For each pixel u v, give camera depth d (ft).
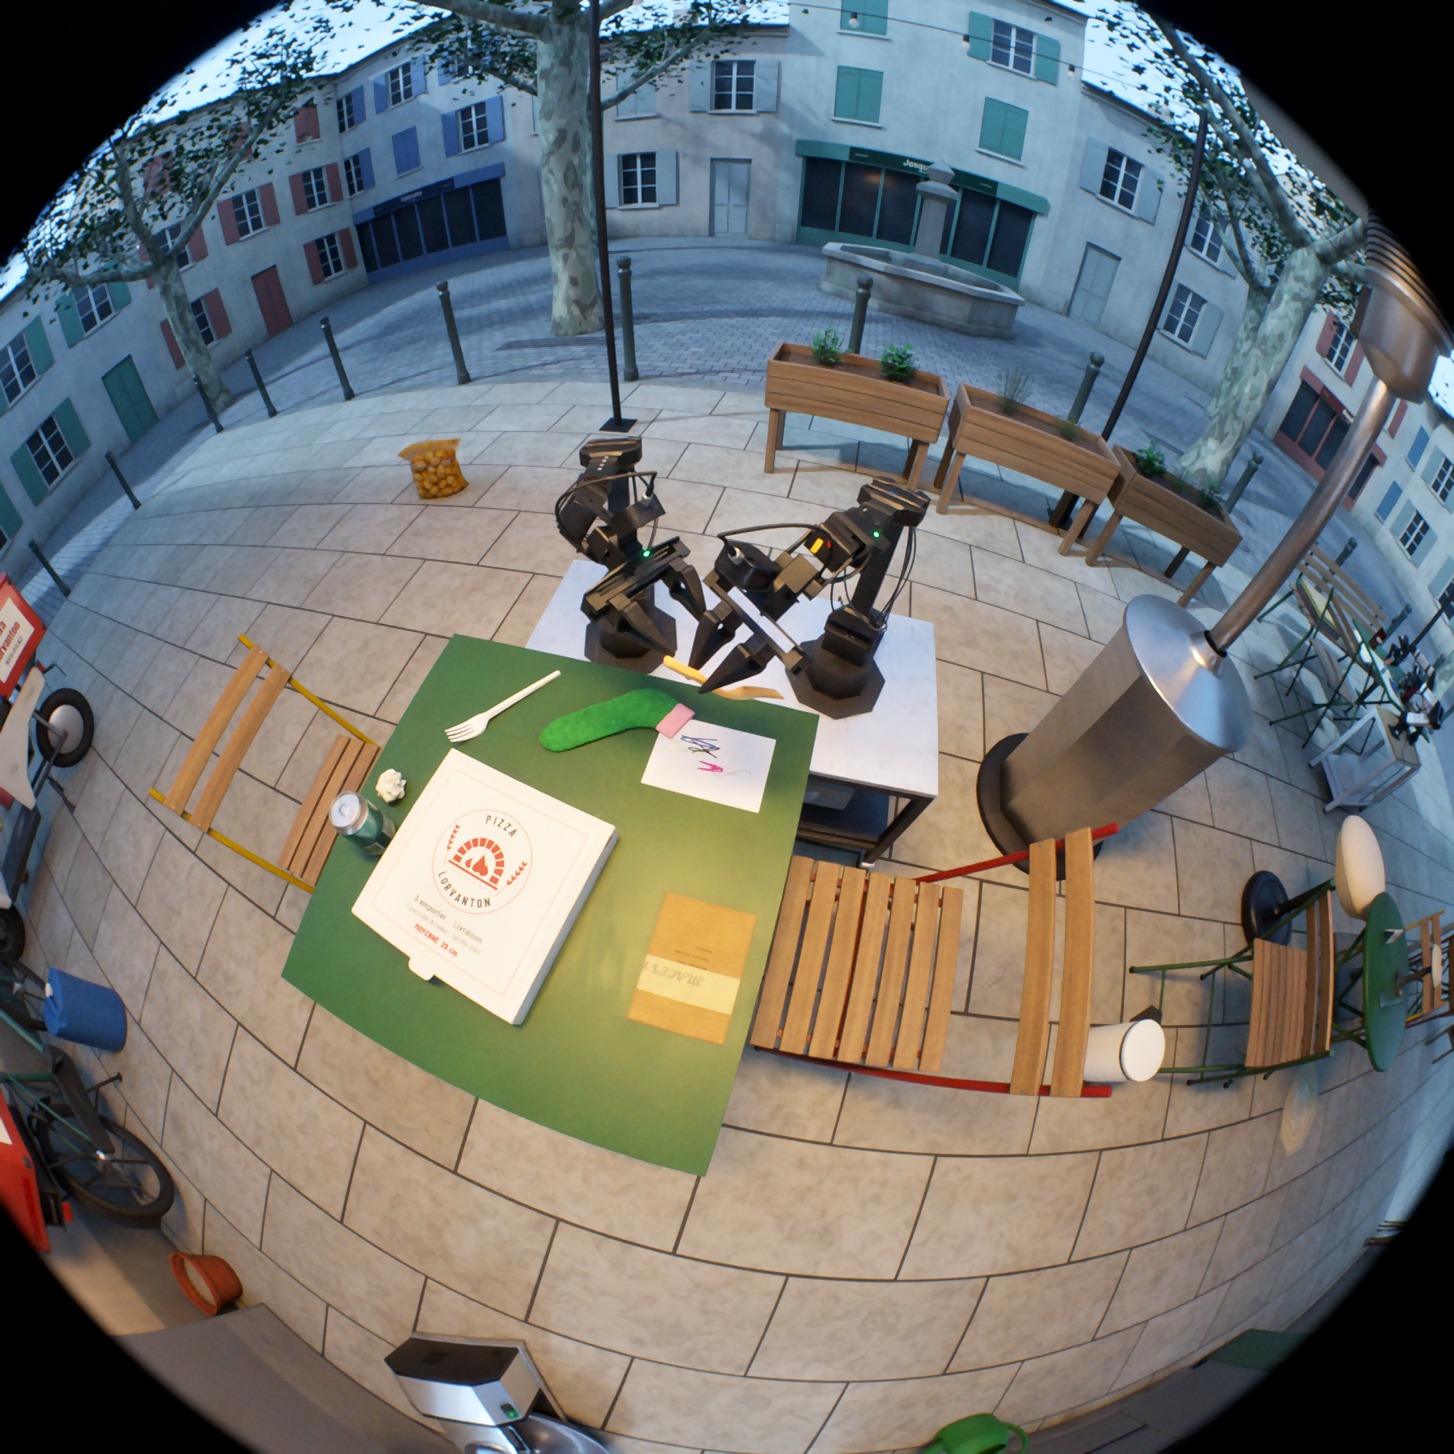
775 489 7.735
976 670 5.943
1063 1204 2.796
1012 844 4.651
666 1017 1.972
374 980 1.966
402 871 2.125
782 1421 1.677
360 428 9.934
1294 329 4.418
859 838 4.083
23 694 3.042
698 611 2.014
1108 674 3.270
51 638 6.919
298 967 1.942
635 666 3.570
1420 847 3.923
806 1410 1.758
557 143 7.249
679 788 2.528
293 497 8.384
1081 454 5.703
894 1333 2.269
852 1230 2.957
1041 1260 2.481
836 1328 2.374
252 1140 2.802
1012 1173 3.084
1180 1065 3.340
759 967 2.100
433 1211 2.858
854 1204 3.094
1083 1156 3.042
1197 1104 3.031
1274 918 3.725
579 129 7.077
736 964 2.094
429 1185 2.997
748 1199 3.159
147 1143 2.201
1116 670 3.161
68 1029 1.907
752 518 7.300
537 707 2.756
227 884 4.247
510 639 6.044
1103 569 7.281
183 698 5.599
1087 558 7.237
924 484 8.106
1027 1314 2.115
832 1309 2.504
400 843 2.195
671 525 7.178
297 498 8.333
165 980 3.475
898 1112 3.522
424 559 6.906
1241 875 4.403
